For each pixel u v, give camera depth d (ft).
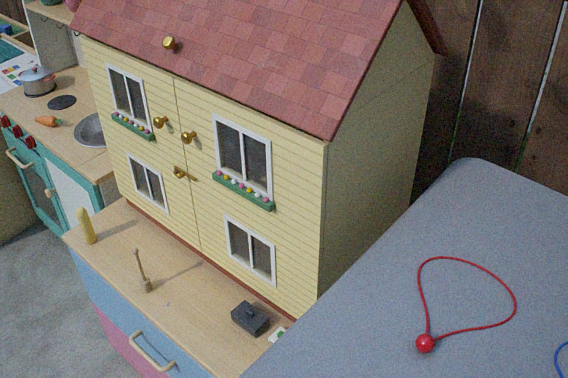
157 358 3.404
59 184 4.292
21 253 5.471
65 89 4.784
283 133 2.065
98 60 2.842
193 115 2.448
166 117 2.624
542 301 1.960
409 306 1.965
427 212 2.391
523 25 2.725
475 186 2.539
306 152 2.029
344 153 2.108
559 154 2.966
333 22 1.956
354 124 2.070
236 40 2.172
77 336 4.632
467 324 1.889
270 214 2.433
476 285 2.038
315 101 1.922
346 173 2.202
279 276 2.680
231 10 2.225
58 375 4.294
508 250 2.188
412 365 1.759
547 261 2.130
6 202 5.418
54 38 4.920
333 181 2.136
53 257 5.432
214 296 3.077
